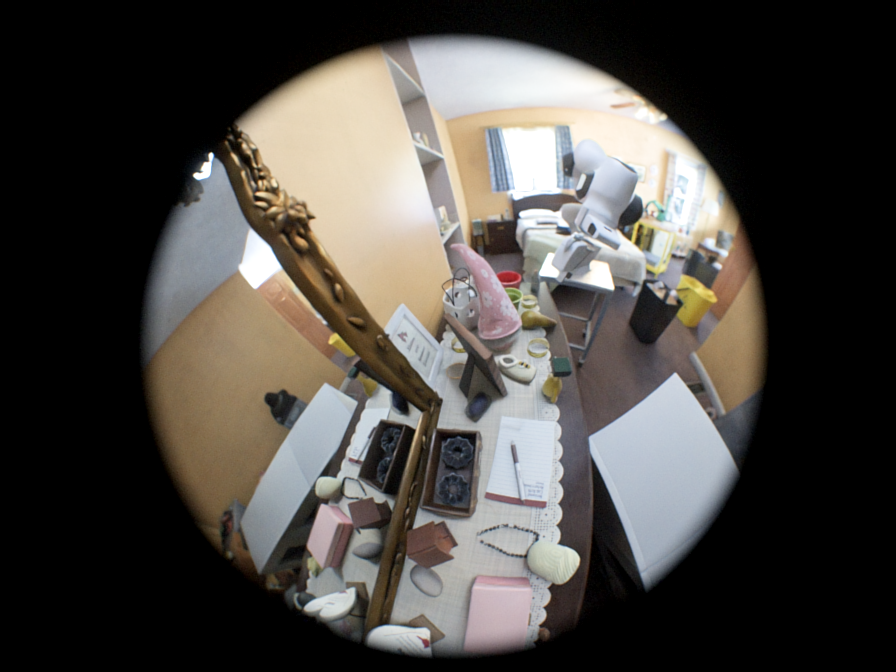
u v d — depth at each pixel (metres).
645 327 1.067
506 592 0.119
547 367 0.462
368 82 0.152
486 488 0.300
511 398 0.429
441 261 0.792
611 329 1.360
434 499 0.297
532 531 0.213
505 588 0.127
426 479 0.288
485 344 0.526
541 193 2.260
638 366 1.043
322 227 0.223
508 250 2.941
